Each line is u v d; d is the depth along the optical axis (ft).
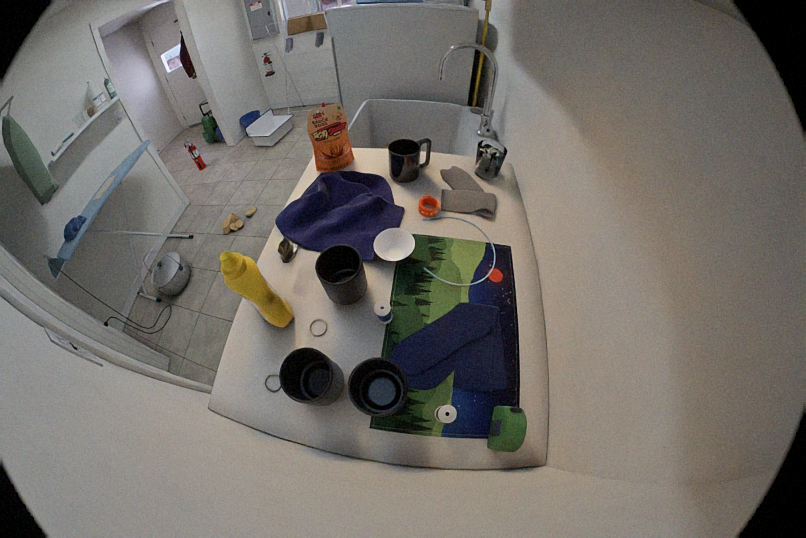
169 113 9.282
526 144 1.944
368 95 3.738
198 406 1.181
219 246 5.707
